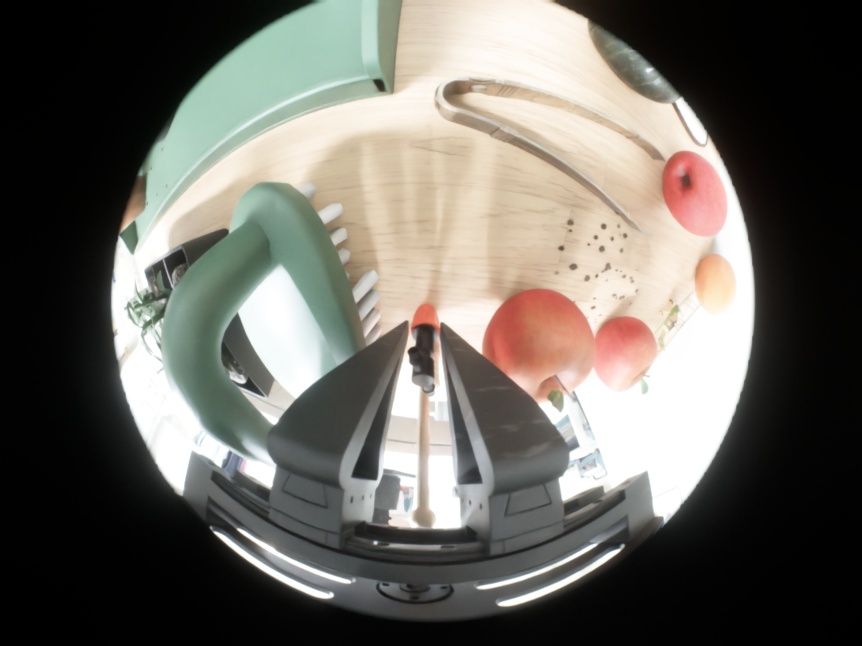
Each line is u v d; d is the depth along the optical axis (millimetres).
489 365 63
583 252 94
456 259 99
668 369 158
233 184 65
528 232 90
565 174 72
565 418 1130
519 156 70
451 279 106
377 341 74
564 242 92
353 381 51
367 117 60
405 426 214
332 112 56
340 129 62
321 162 70
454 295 111
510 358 73
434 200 83
